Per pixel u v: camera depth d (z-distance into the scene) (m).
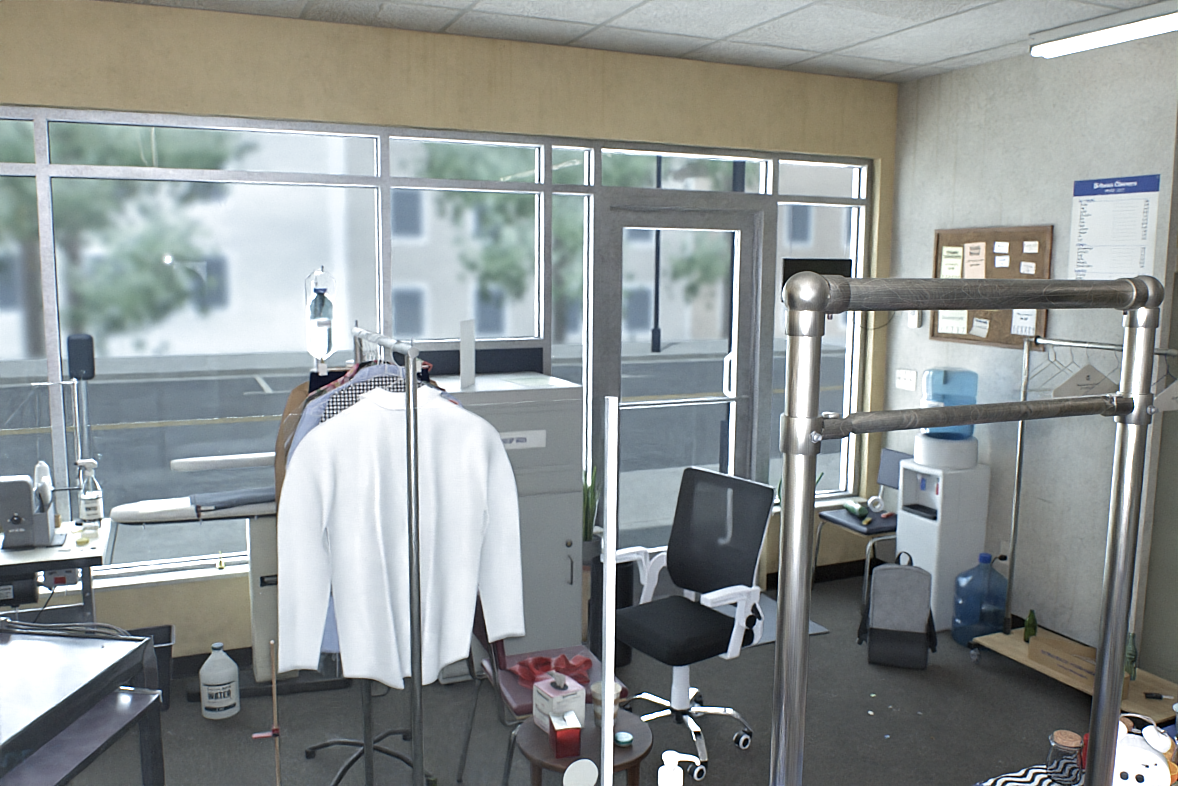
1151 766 1.569
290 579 2.365
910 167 5.309
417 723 2.398
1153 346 1.276
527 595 4.202
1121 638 1.327
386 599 2.397
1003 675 4.294
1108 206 4.187
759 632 3.571
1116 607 1.323
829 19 3.996
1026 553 4.693
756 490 3.580
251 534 3.958
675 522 3.851
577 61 4.586
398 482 2.422
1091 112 4.241
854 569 5.671
